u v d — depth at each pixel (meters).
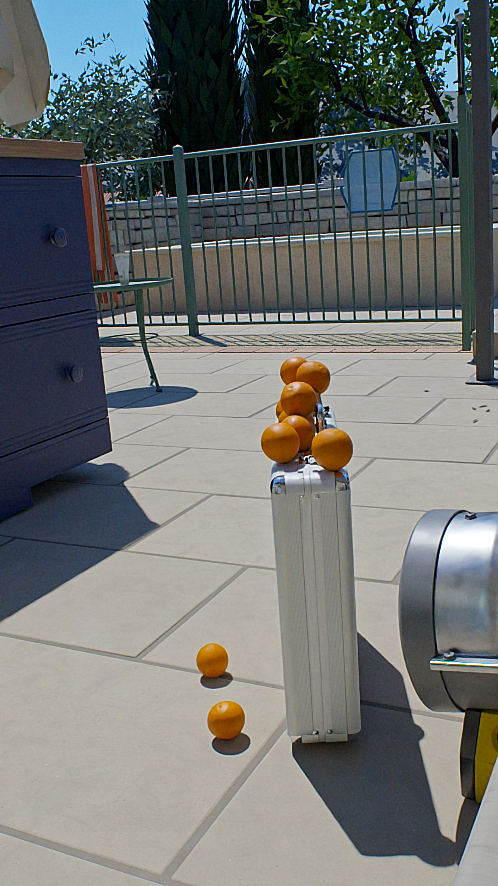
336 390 3.445
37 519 2.135
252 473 2.392
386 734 1.146
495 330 3.912
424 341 4.572
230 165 11.919
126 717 1.233
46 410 2.246
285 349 4.611
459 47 3.532
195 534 1.955
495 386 3.302
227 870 0.921
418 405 3.071
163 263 7.073
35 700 1.296
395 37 10.351
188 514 2.096
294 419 1.121
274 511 1.038
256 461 2.509
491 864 0.143
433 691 0.946
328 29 10.904
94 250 5.698
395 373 3.714
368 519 1.965
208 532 1.962
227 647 1.418
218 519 2.043
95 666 1.387
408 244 6.150
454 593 0.916
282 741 1.149
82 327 2.357
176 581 1.700
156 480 2.393
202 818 1.009
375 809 1.000
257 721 1.200
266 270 6.686
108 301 5.795
